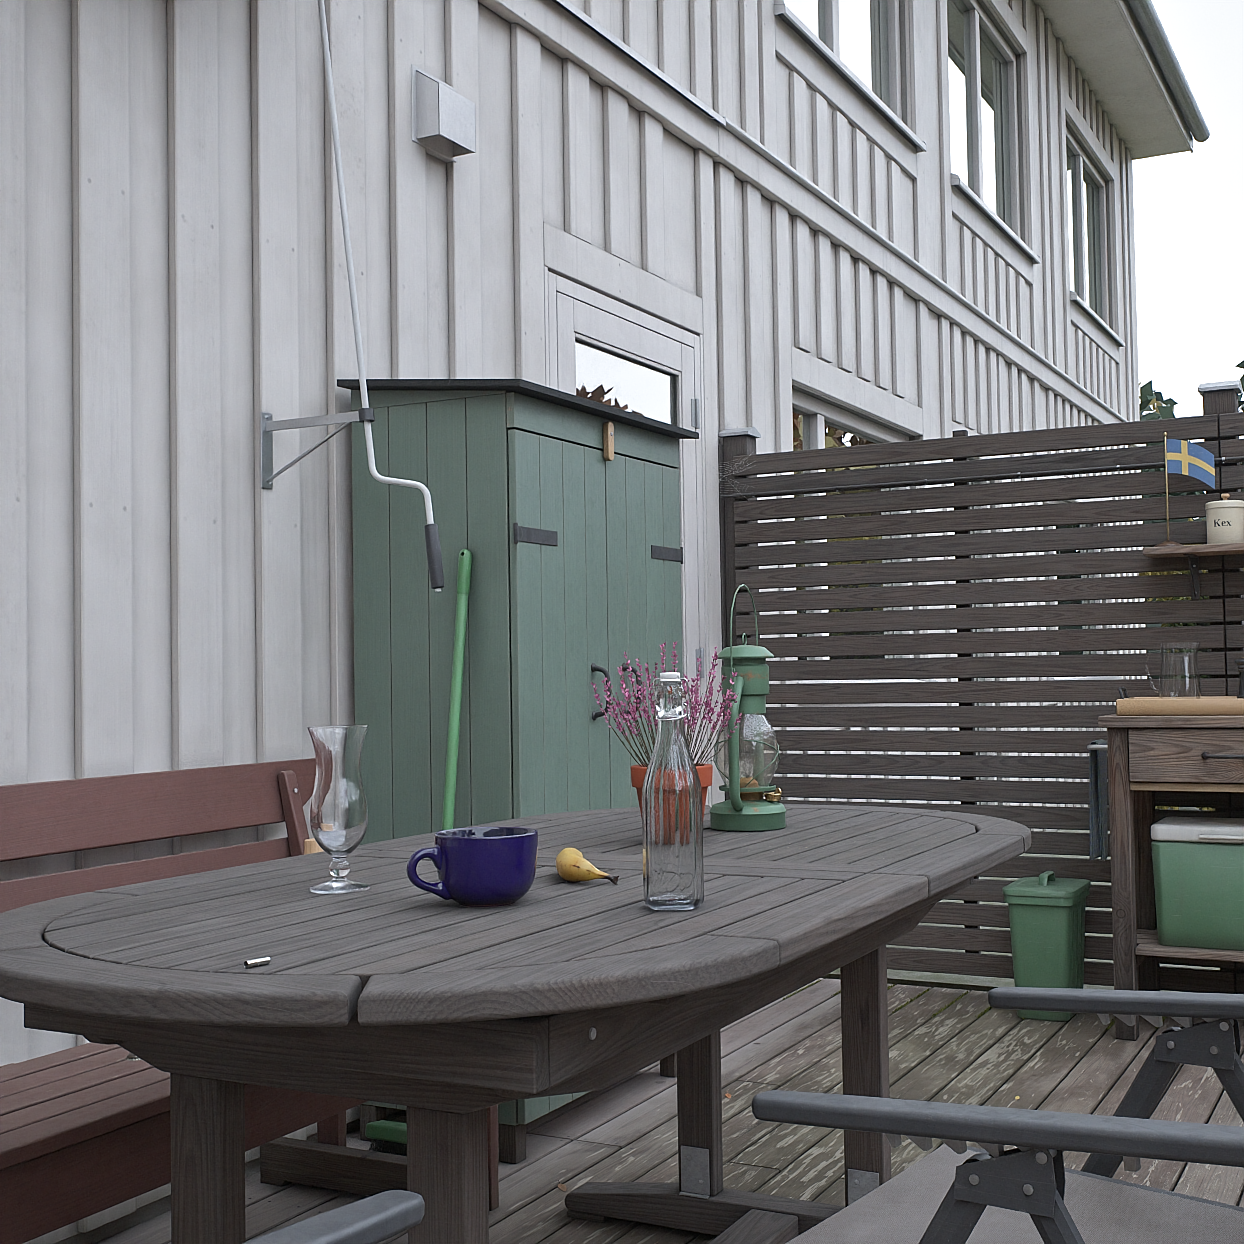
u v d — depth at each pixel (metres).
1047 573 4.794
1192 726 4.132
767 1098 1.440
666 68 5.051
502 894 1.773
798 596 5.175
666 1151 3.306
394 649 3.404
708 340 5.279
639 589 3.760
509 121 4.216
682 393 5.089
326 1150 3.072
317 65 3.491
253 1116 2.381
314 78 3.480
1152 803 4.549
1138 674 4.662
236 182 3.241
